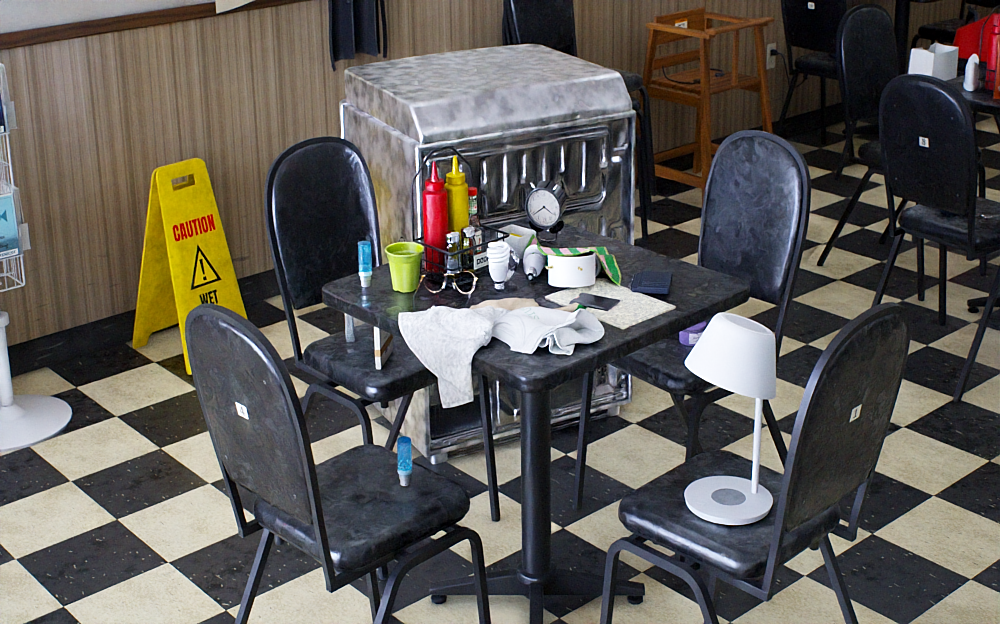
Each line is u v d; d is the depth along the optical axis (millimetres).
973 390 4736
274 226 3859
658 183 6992
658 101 6951
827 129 7876
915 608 3569
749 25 6430
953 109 4446
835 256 5971
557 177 4262
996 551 3808
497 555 3840
